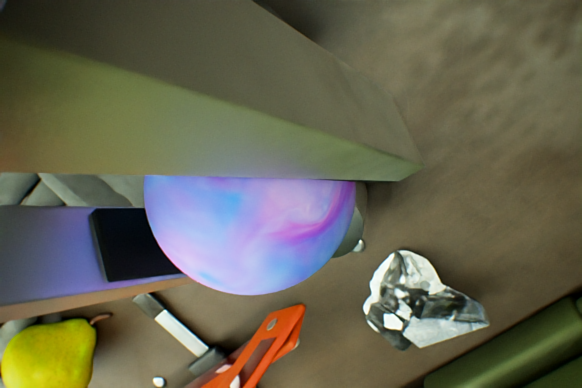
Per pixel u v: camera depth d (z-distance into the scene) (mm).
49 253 76
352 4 262
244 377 278
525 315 314
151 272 86
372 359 351
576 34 245
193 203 70
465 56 261
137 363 399
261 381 380
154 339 384
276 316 318
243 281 75
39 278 73
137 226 89
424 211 300
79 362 361
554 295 305
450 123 276
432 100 273
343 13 264
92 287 79
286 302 345
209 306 360
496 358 305
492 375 299
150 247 89
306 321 349
